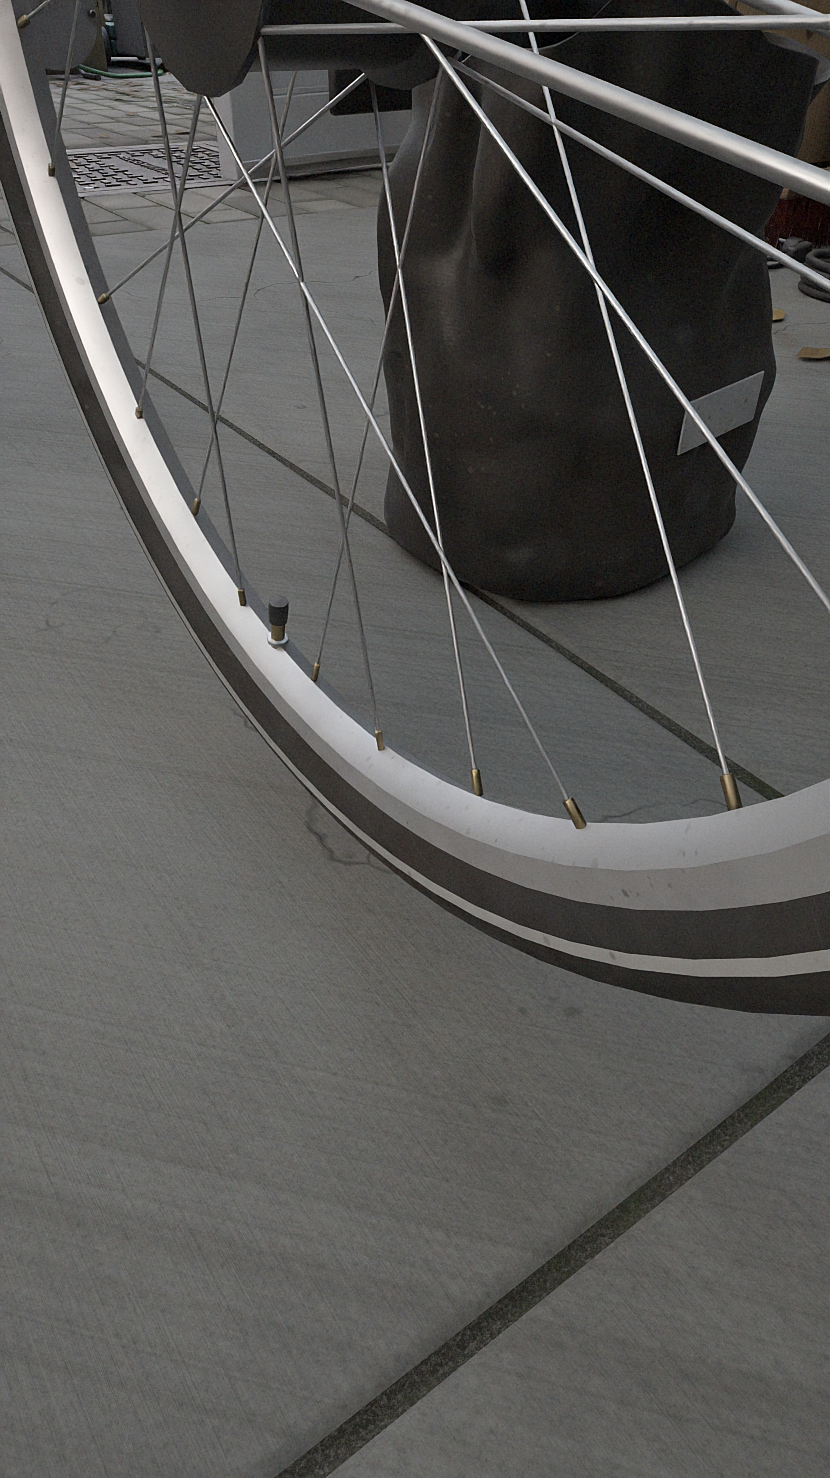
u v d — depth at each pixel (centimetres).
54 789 54.0
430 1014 42.7
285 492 85.6
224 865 49.6
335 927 46.5
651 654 66.2
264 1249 34.7
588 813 53.3
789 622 70.0
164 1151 37.5
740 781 55.8
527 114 49.4
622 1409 31.2
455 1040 41.7
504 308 58.2
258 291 140.0
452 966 44.8
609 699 61.8
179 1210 35.7
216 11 26.3
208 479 87.5
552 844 32.5
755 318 68.0
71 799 53.3
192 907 47.4
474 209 53.7
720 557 77.7
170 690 61.6
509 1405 31.2
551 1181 36.9
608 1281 34.2
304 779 46.6
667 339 63.3
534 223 53.9
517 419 61.3
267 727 48.7
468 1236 35.2
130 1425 30.4
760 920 24.4
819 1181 37.3
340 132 219.0
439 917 47.2
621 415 60.8
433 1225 35.5
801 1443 30.5
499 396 61.3
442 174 56.8
